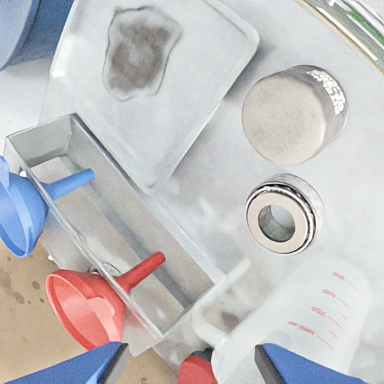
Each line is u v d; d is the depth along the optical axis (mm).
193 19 356
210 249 463
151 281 563
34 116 871
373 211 322
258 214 363
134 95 440
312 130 259
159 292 562
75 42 468
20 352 520
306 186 346
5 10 621
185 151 402
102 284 380
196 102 392
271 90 266
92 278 379
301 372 70
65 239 413
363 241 338
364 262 344
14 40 633
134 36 408
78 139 535
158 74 405
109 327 349
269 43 324
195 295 504
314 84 260
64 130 516
